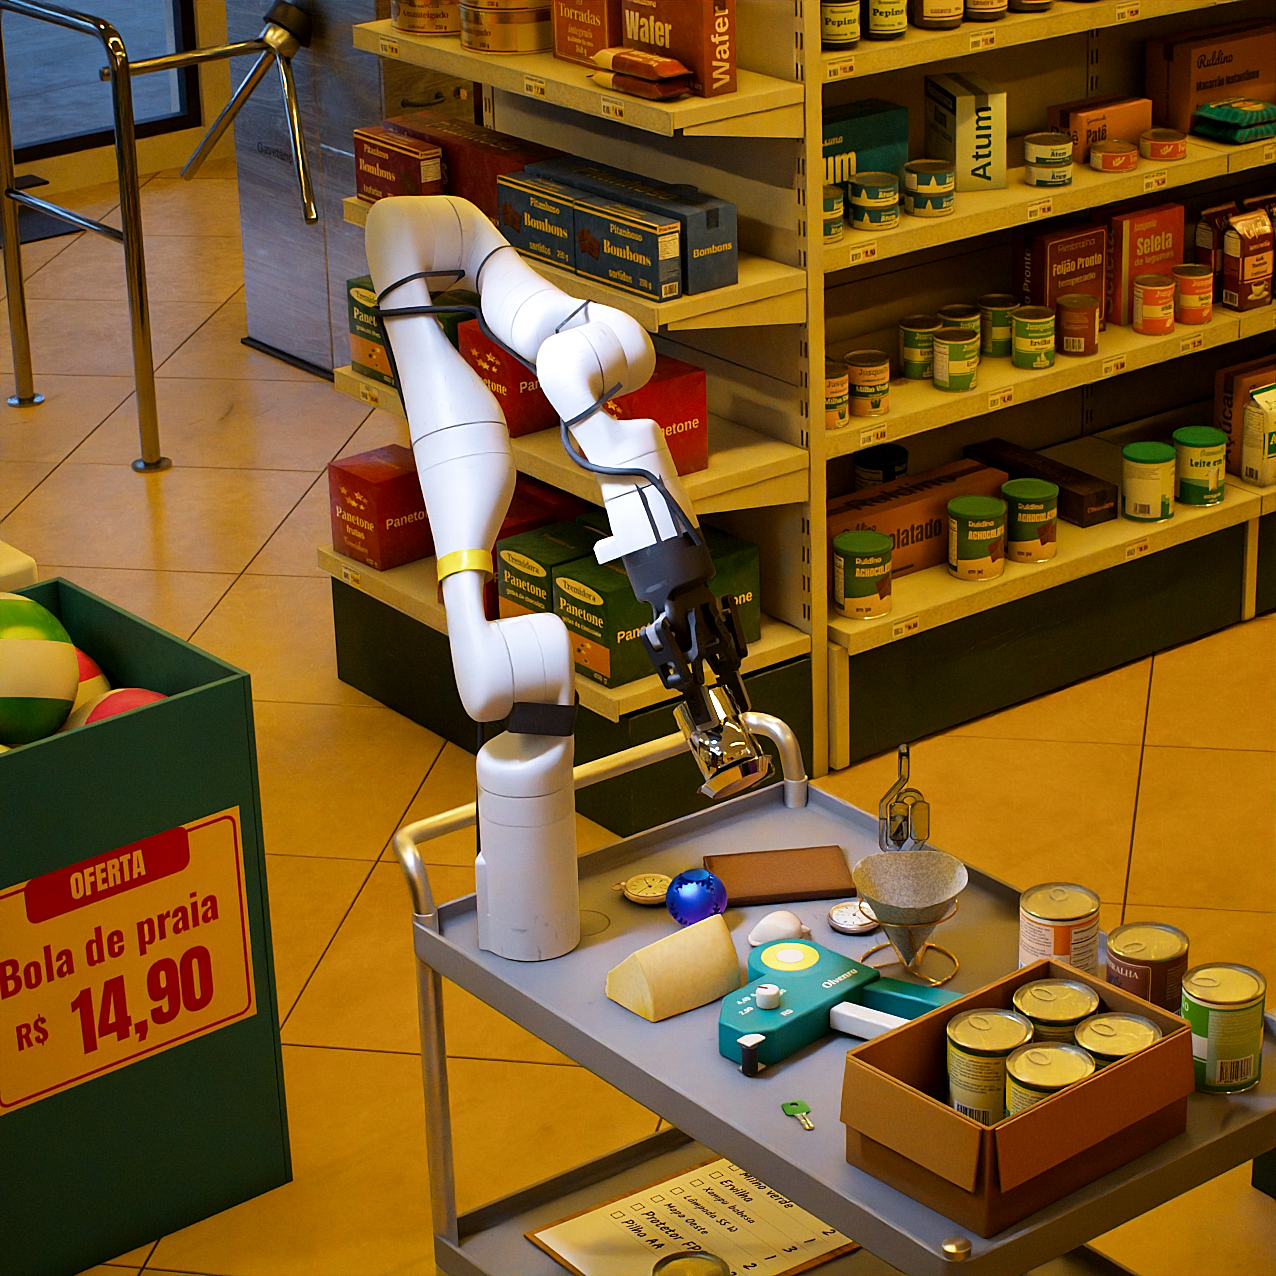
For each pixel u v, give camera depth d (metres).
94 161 9.400
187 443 7.273
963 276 6.030
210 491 6.978
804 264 5.255
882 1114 2.739
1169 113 6.012
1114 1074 2.734
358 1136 4.536
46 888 4.032
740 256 5.315
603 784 5.381
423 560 5.836
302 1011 4.870
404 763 5.674
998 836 5.339
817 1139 2.846
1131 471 5.873
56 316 8.214
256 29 7.544
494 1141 4.514
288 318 7.757
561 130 5.681
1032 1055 2.775
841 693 5.517
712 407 5.531
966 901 3.252
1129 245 5.868
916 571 5.709
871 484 5.898
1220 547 6.020
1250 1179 4.353
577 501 5.604
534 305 2.981
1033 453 6.069
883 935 3.192
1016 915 3.220
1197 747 5.634
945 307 5.739
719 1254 3.315
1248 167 5.901
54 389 7.666
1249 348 6.573
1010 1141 2.663
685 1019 3.051
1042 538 5.718
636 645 5.290
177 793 4.125
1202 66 5.956
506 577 5.451
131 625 4.338
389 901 5.194
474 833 5.411
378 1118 4.579
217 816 4.176
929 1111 2.695
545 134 5.723
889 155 5.524
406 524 5.797
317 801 5.542
